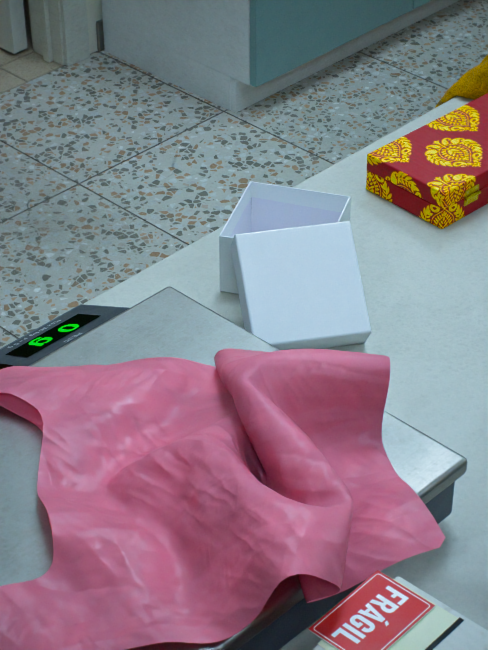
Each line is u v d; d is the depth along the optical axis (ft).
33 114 11.046
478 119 4.725
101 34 11.715
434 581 3.389
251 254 3.984
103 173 10.415
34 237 9.817
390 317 4.143
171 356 3.705
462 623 2.984
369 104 11.129
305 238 4.013
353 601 3.021
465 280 4.274
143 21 11.317
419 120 4.965
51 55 11.642
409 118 10.968
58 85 11.380
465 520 3.537
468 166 4.511
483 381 3.929
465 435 3.767
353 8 11.183
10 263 9.593
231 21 10.648
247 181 10.324
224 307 4.183
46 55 11.638
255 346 3.733
